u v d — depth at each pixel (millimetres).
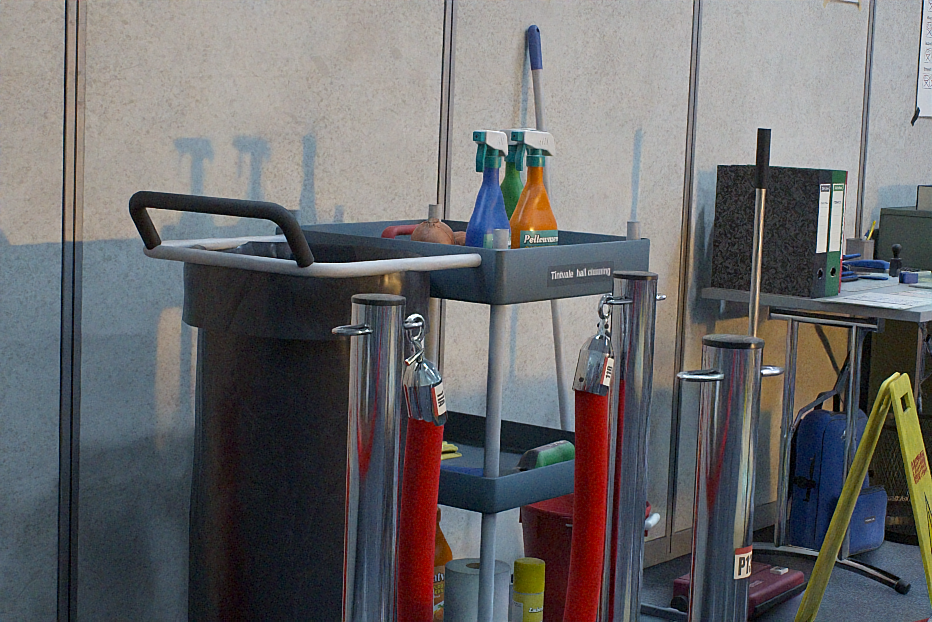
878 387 5619
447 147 3906
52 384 3119
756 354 1528
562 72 4224
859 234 5546
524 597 3238
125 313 3234
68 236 3109
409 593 1825
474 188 4004
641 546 2117
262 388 2805
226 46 3363
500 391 2983
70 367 3142
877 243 5664
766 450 5219
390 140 3761
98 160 3149
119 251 3208
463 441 3569
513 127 4095
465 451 3472
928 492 4102
